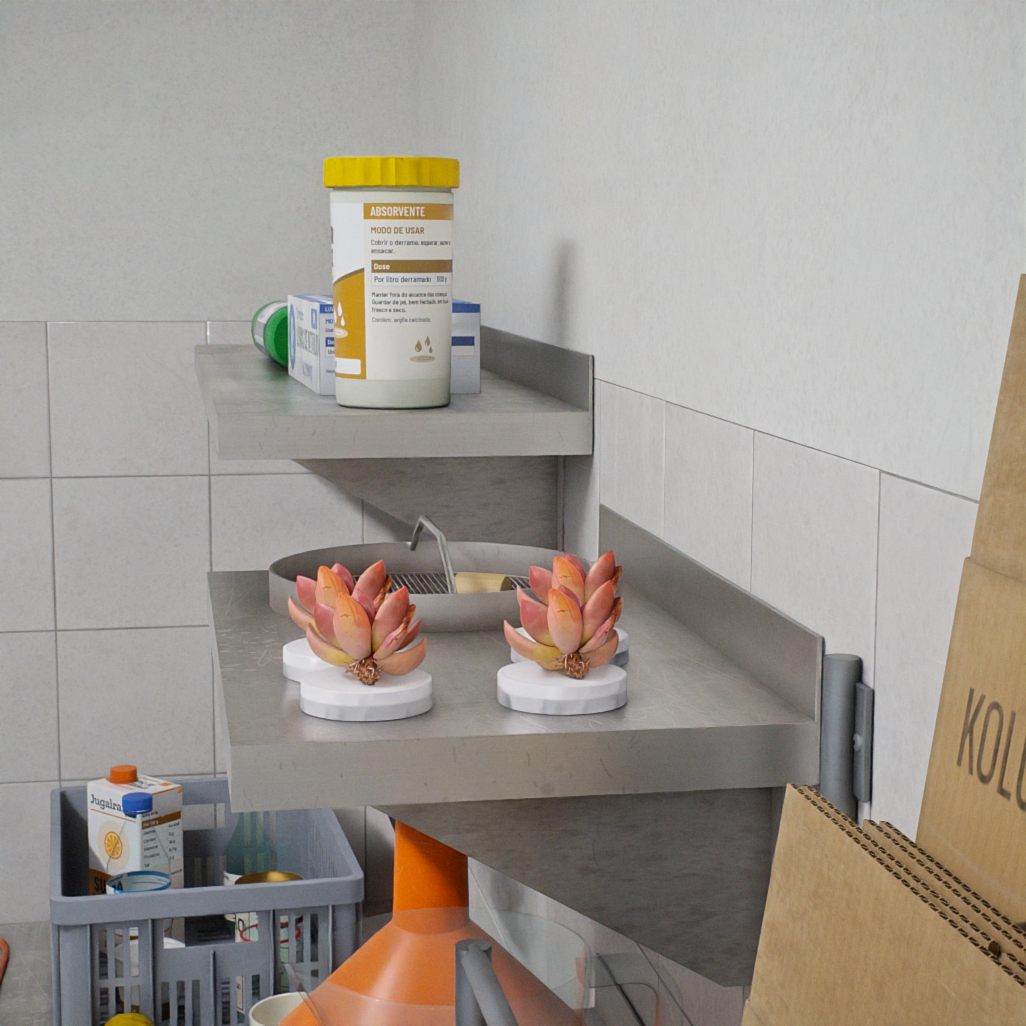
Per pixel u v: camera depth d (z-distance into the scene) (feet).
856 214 2.784
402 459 4.837
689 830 3.193
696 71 3.593
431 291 4.539
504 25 5.559
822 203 2.925
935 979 1.974
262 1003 6.211
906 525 2.628
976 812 2.110
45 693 7.577
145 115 7.344
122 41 7.294
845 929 2.217
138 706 7.648
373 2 7.434
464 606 3.626
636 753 2.925
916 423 2.578
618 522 4.231
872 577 2.753
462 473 4.868
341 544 7.701
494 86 5.746
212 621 3.830
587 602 3.032
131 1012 6.387
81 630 7.570
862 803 2.813
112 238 7.385
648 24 3.936
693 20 3.606
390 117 7.504
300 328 5.345
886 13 2.656
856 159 2.779
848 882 2.226
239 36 7.365
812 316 2.980
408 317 4.518
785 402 3.118
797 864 2.392
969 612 2.191
